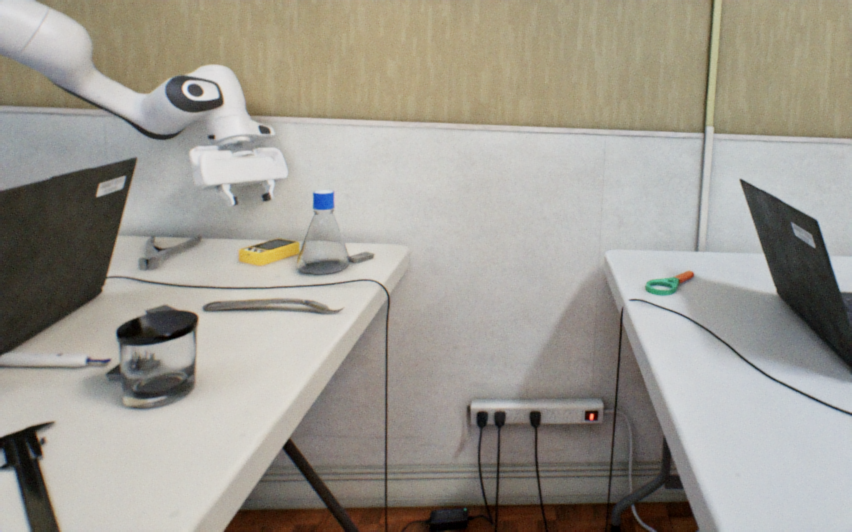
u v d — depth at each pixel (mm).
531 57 1399
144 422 631
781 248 973
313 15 1346
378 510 1455
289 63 1353
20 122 1308
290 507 1446
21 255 730
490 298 1446
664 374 792
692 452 623
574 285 1461
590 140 1425
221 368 754
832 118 1481
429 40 1375
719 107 1453
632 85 1428
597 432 1508
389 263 1216
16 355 731
